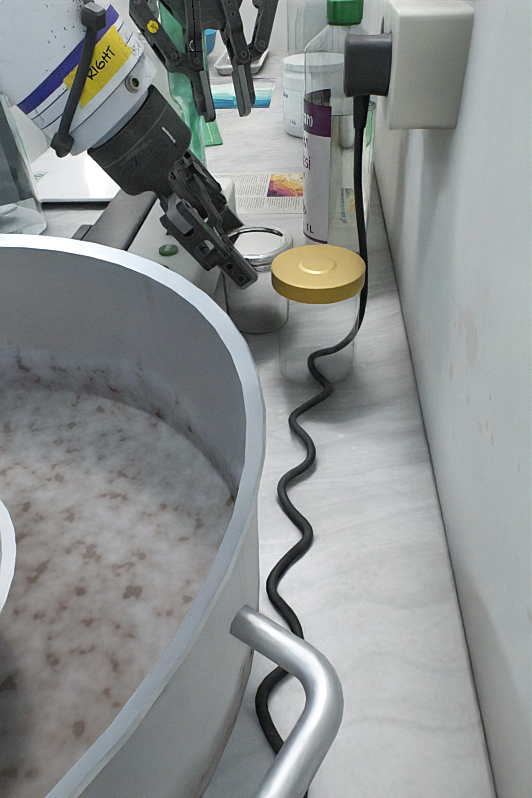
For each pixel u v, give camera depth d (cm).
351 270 45.8
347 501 41.2
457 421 36.6
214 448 31.5
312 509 40.7
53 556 29.2
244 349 23.2
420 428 46.6
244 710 30.6
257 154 101.3
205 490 32.2
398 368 52.8
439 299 42.7
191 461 33.8
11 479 33.4
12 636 26.0
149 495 32.1
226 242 48.7
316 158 59.7
